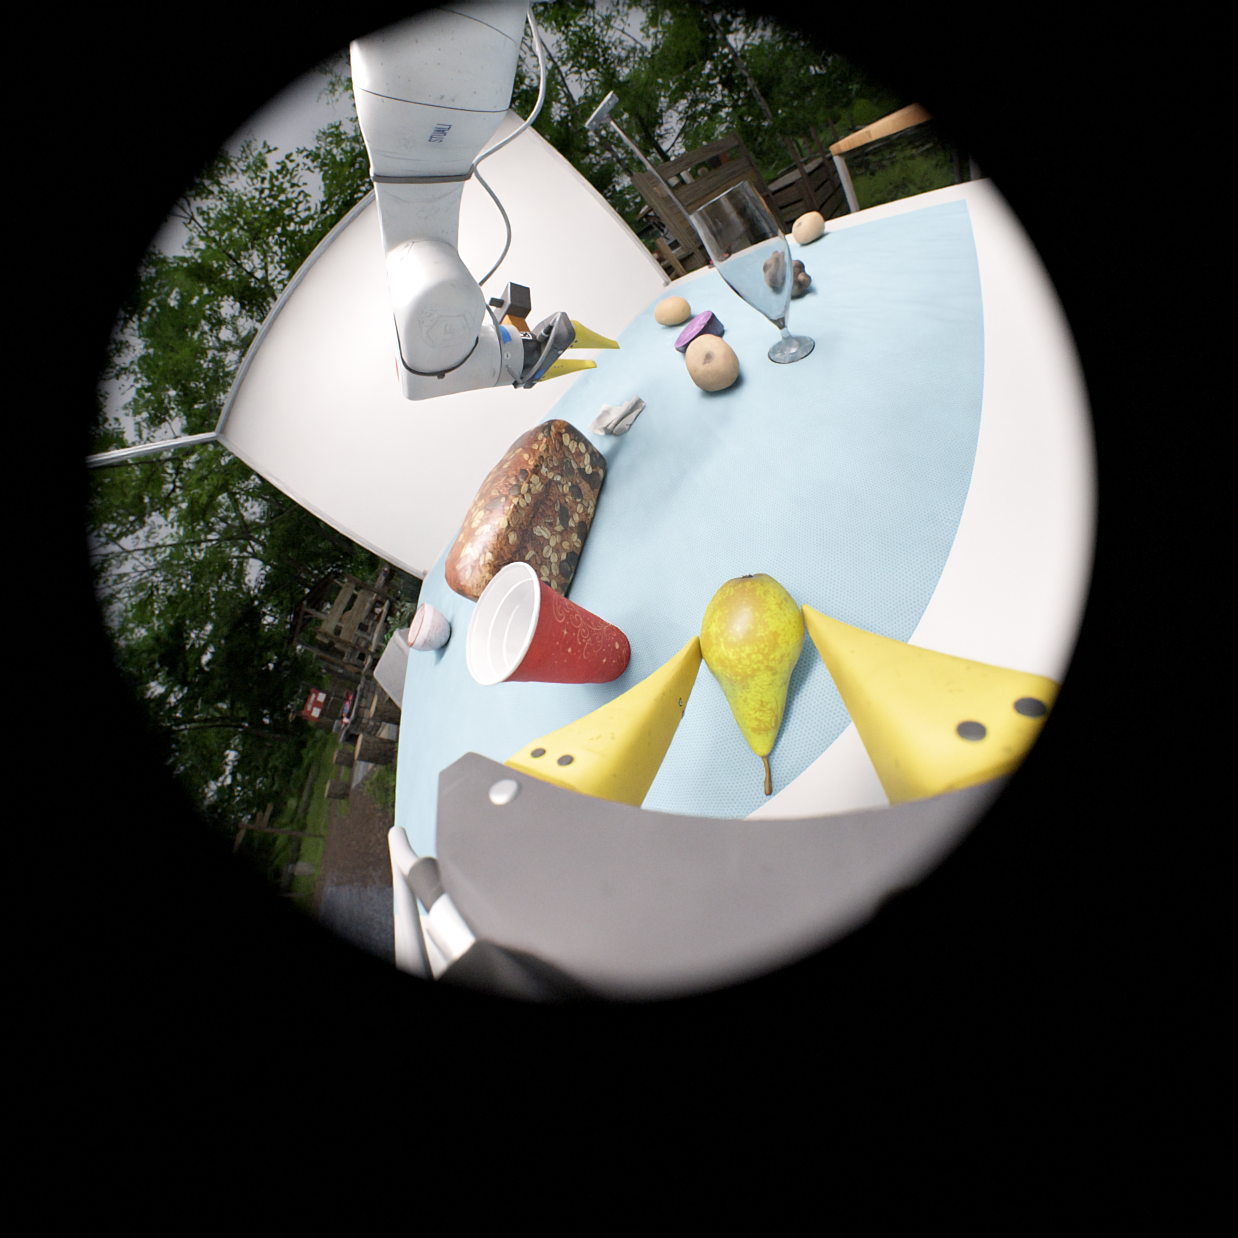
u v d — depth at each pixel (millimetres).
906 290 129
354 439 650
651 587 211
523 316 284
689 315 471
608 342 345
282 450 532
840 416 155
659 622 186
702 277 631
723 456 232
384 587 4212
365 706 2603
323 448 606
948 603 58
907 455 103
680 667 95
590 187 609
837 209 1170
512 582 177
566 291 765
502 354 244
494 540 226
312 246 2825
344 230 390
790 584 133
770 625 90
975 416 68
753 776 80
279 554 7203
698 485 237
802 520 147
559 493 288
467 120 52
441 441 784
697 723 121
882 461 116
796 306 257
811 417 177
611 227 715
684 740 118
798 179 957
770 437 202
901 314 130
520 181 535
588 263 749
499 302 269
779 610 93
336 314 490
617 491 323
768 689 85
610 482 345
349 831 1382
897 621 75
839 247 240
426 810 187
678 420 315
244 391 406
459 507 881
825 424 164
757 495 185
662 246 968
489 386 270
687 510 230
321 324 477
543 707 204
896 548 91
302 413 537
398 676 785
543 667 125
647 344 569
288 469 559
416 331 144
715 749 103
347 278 462
